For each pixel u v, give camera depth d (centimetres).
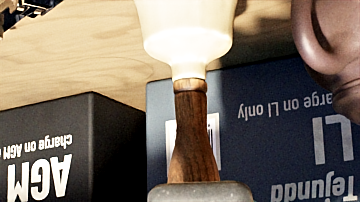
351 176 57.2
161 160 64.0
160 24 42.6
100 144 67.6
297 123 59.8
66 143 67.9
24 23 54.6
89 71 63.8
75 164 67.0
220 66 63.5
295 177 59.0
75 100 68.5
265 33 57.4
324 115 59.1
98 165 66.9
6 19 51.5
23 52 59.6
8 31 55.8
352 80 45.5
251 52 60.9
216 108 63.0
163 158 63.9
